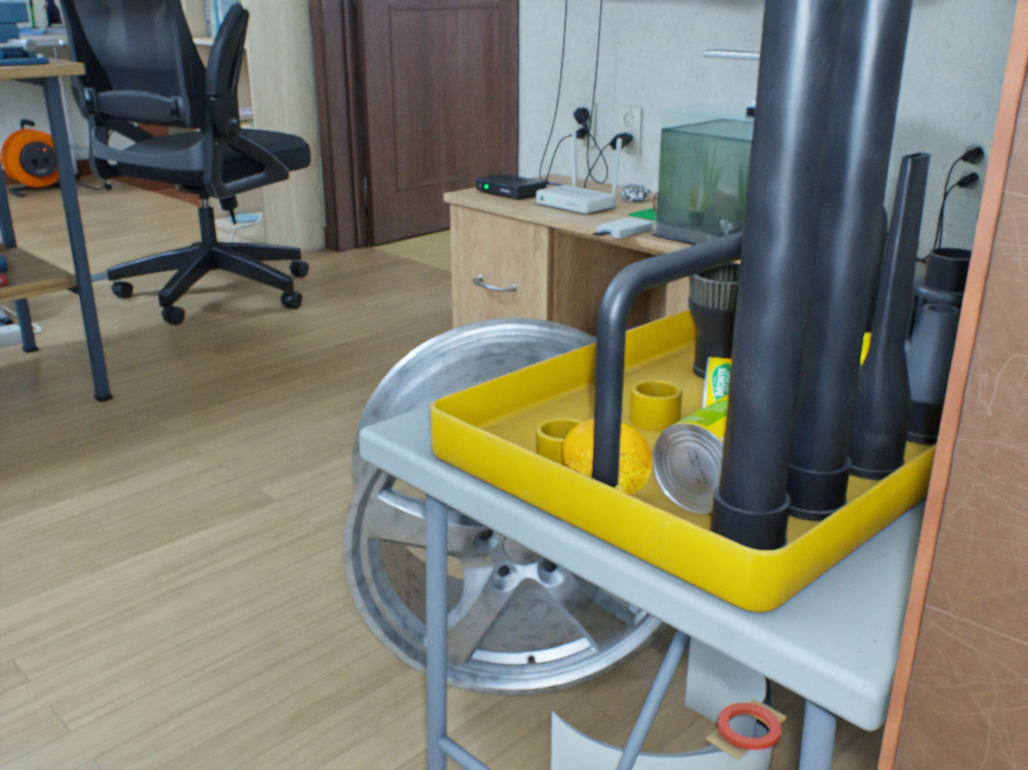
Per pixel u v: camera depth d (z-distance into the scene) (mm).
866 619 682
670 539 717
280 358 2762
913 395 908
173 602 1693
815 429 767
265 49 3461
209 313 3123
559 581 1407
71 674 1518
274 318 3080
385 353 2801
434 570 1010
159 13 2700
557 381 1014
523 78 2902
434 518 985
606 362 730
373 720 1427
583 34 2701
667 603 722
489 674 1473
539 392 999
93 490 2057
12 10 2113
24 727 1412
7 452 2218
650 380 974
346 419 2387
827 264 721
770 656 666
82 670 1527
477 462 857
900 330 828
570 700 1468
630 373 1083
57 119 2221
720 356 1049
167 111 2775
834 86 619
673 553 719
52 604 1686
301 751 1370
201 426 2348
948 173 1990
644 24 2552
